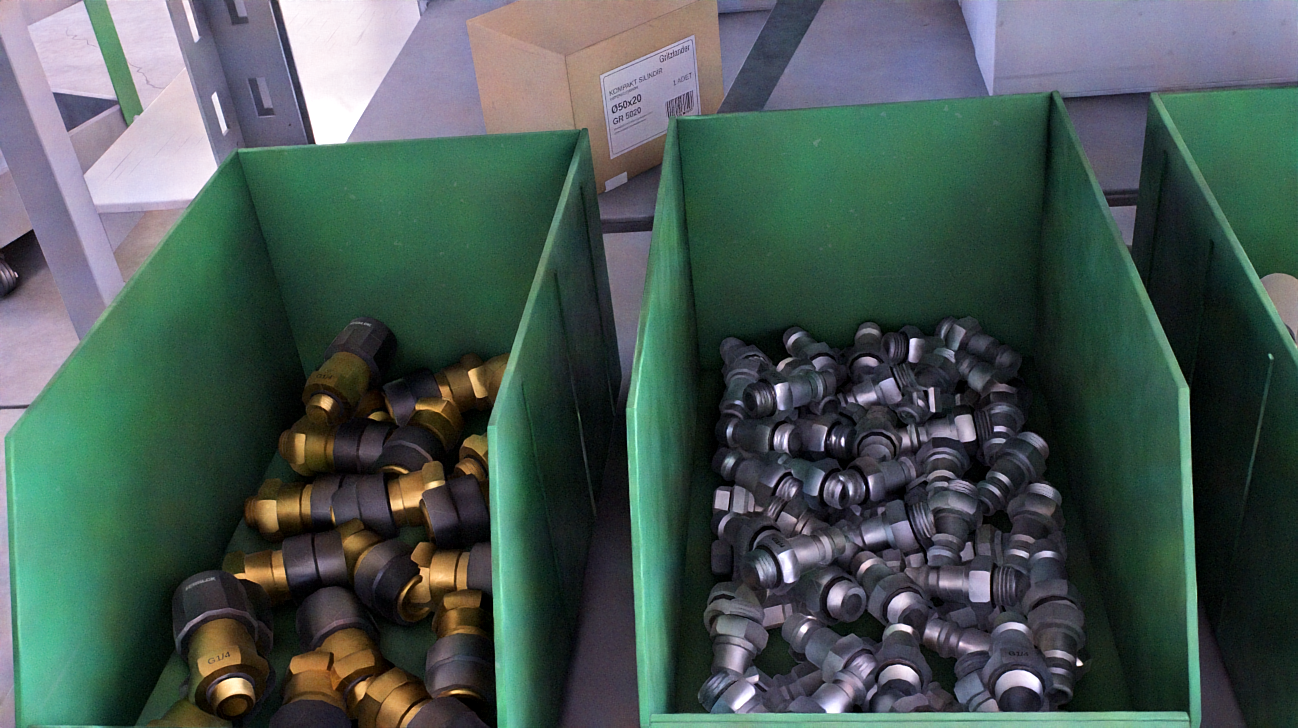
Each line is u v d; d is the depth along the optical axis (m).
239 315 0.541
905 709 0.385
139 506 0.459
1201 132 0.496
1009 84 0.782
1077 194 0.463
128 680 0.448
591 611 0.478
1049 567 0.429
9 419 1.541
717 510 0.493
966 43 0.868
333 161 0.541
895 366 0.559
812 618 0.426
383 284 0.573
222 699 0.403
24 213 1.772
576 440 0.480
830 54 0.878
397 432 0.533
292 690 0.427
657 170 0.765
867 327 0.555
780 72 0.662
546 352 0.434
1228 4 0.745
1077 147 0.464
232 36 0.668
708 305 0.569
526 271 0.561
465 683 0.419
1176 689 0.360
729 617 0.423
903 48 0.873
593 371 0.518
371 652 0.435
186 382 0.495
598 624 0.473
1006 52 0.771
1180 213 0.456
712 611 0.430
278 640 0.478
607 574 0.493
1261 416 0.376
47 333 1.696
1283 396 0.360
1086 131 0.746
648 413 0.394
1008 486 0.471
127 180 1.482
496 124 0.784
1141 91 0.778
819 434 0.498
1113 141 0.732
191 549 0.495
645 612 0.369
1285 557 0.362
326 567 0.478
